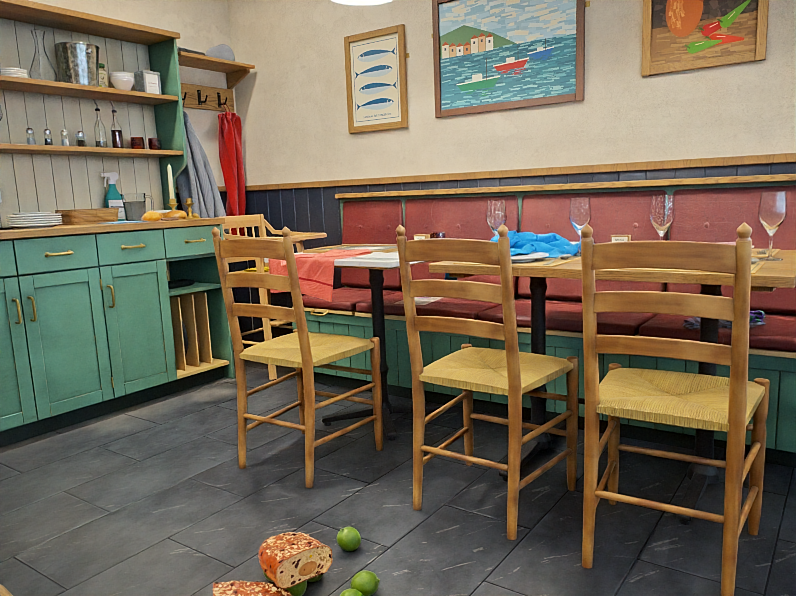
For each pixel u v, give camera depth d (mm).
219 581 1685
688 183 2611
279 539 1658
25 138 3087
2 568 1785
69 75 3089
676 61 2634
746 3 2463
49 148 2961
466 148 3258
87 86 3087
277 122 3974
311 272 2498
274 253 2083
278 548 1582
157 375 3213
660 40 2655
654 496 2056
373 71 3492
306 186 3885
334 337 2481
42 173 3162
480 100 3159
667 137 2711
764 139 2511
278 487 2224
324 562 1596
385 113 3490
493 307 2945
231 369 3605
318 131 3798
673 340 1469
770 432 2210
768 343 2156
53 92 3118
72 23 3101
